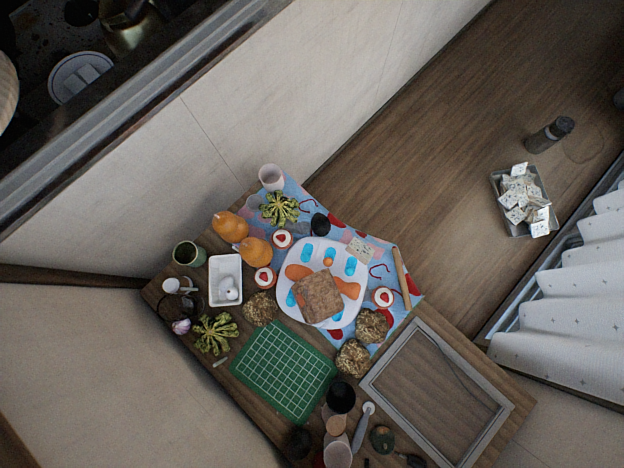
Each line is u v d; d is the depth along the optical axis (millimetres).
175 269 938
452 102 1840
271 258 878
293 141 1185
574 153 1756
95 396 513
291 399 848
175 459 537
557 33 1953
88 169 581
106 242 766
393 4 1021
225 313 869
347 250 894
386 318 899
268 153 1096
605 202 1371
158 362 734
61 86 748
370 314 878
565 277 1190
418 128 1800
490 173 1730
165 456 526
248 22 640
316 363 869
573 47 1927
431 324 895
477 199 1695
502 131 1792
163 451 531
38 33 931
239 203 987
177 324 853
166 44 628
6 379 421
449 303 1564
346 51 1004
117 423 504
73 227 650
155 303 915
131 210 753
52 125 586
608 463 663
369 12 942
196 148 774
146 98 592
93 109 587
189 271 937
